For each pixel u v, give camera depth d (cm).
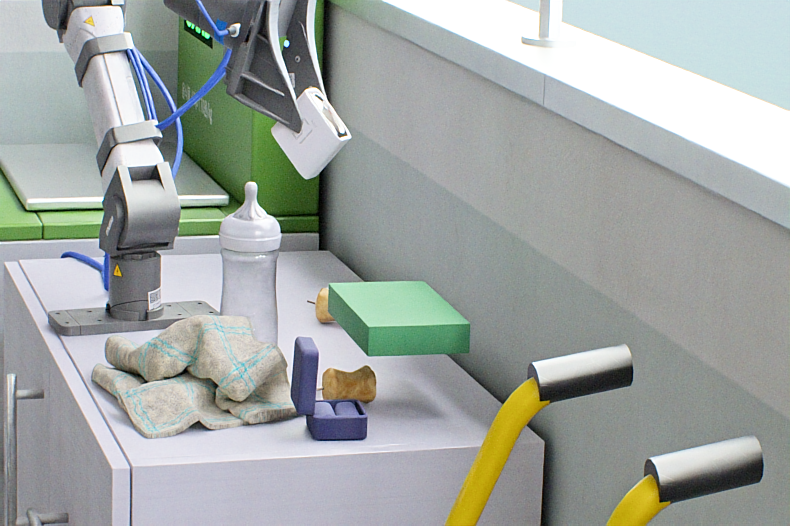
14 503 247.0
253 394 222.7
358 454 211.7
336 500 211.8
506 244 230.5
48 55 336.0
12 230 283.4
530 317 224.1
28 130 337.1
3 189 303.3
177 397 216.7
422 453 213.8
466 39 238.3
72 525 228.5
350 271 281.5
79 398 224.5
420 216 258.2
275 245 237.0
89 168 310.7
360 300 226.4
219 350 219.1
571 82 211.1
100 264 275.3
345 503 212.1
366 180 279.0
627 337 200.3
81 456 221.5
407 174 262.6
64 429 232.1
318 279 276.7
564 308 215.1
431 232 254.4
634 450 199.3
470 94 240.3
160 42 341.2
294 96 226.2
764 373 173.9
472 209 240.5
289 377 234.9
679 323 189.4
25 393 245.3
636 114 195.3
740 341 178.0
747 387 176.9
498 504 217.3
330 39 293.8
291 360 241.1
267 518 209.9
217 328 221.2
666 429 192.4
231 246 235.9
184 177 307.5
